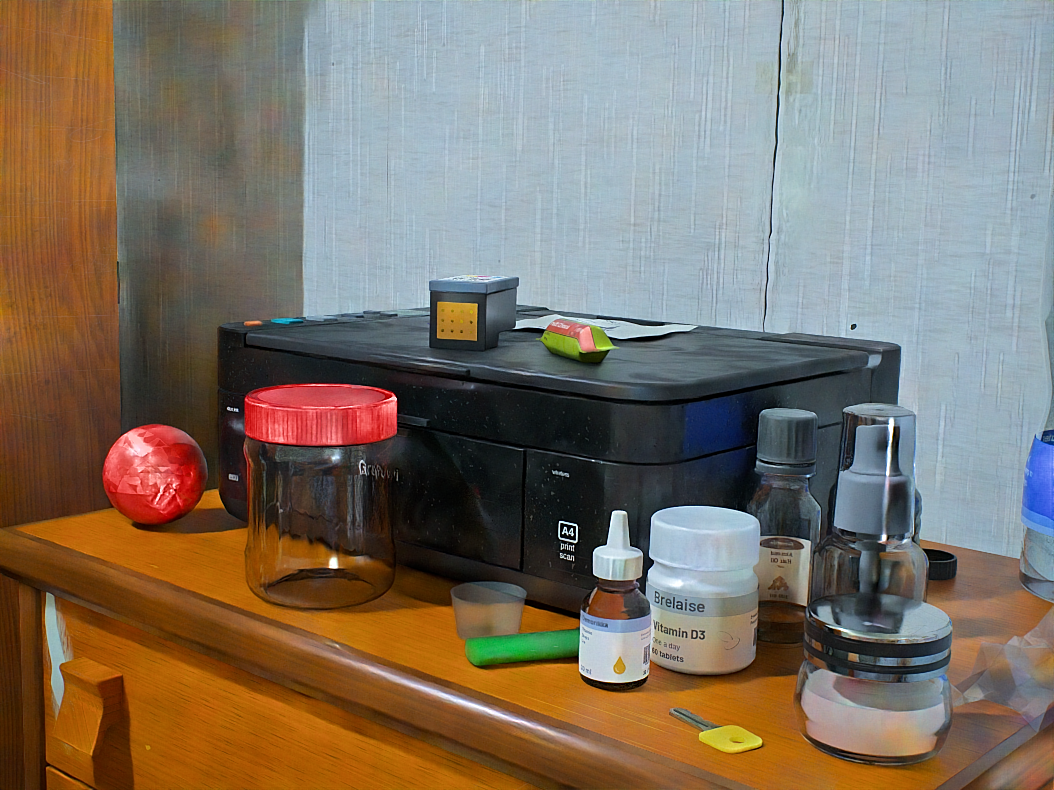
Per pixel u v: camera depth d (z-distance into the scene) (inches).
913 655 22.45
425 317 40.43
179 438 36.68
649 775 22.88
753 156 52.48
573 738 23.98
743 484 30.92
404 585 32.40
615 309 57.46
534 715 24.80
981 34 46.34
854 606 23.85
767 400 31.29
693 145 54.18
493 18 60.22
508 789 25.93
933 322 48.44
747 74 52.30
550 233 59.32
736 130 52.85
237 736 31.36
